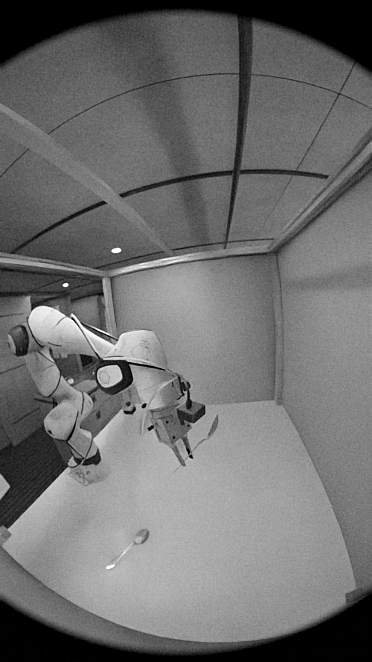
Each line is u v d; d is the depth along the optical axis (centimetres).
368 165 13.8
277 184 65.5
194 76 15.2
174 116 29.8
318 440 52.1
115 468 67.7
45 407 130.7
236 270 102.3
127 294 118.4
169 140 40.3
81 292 341.4
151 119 30.1
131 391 130.2
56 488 50.6
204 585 17.0
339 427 40.0
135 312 119.3
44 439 182.6
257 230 131.4
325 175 48.8
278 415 92.2
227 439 82.1
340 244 35.7
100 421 150.7
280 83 12.6
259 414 97.7
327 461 42.3
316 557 15.3
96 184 30.3
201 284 107.9
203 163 54.0
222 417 102.2
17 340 43.4
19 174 33.5
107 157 43.2
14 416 168.7
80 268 89.5
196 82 17.2
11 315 186.6
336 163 38.5
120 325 123.1
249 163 52.6
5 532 18.2
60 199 58.8
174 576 20.7
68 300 311.3
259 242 164.0
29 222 65.8
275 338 103.7
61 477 57.7
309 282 59.7
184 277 109.2
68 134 27.3
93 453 60.4
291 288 79.1
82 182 28.1
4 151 20.4
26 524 27.6
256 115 27.2
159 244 80.1
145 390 36.5
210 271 105.5
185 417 33.0
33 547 19.4
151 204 83.4
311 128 25.9
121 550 28.8
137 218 51.4
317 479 43.8
